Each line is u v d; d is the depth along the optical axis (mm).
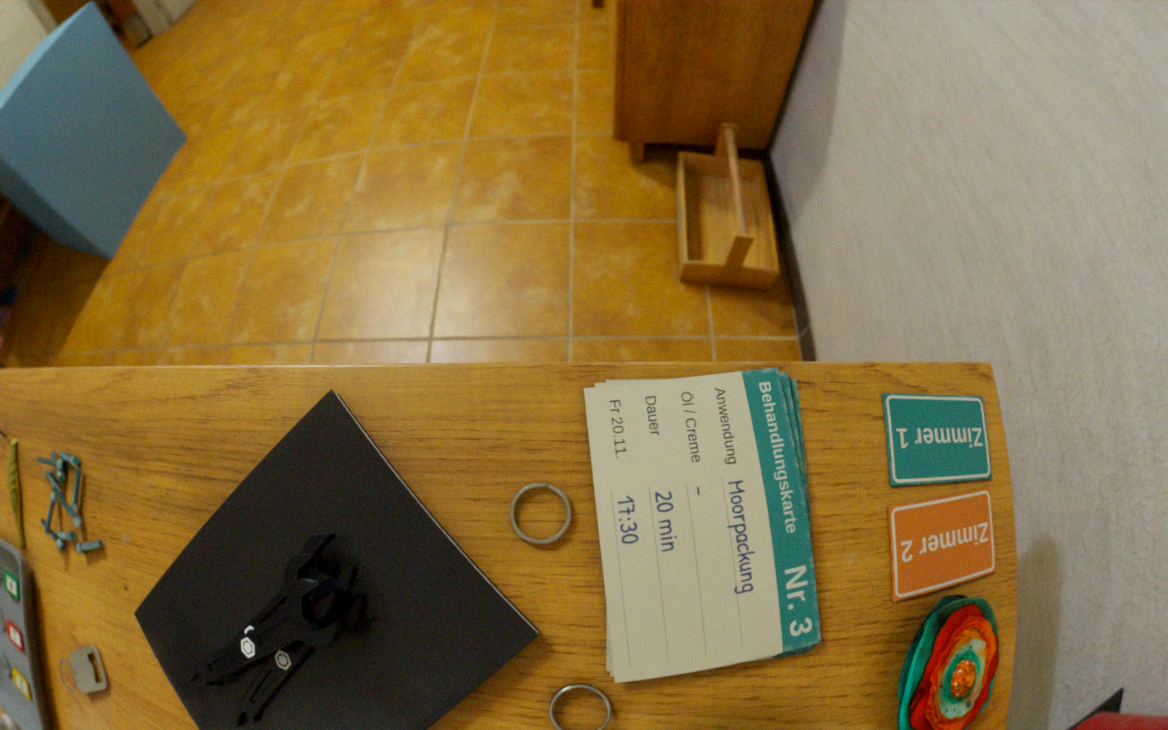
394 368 270
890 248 683
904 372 261
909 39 511
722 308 1120
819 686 204
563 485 246
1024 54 300
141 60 1956
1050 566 318
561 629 222
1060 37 236
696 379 259
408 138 1347
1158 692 113
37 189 824
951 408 250
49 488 241
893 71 578
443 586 221
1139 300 221
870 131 690
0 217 1020
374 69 1501
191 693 190
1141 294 218
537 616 224
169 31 2057
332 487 238
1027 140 341
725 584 221
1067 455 319
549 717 205
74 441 256
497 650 210
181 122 1540
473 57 1484
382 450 254
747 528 230
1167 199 166
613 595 221
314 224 1249
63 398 270
